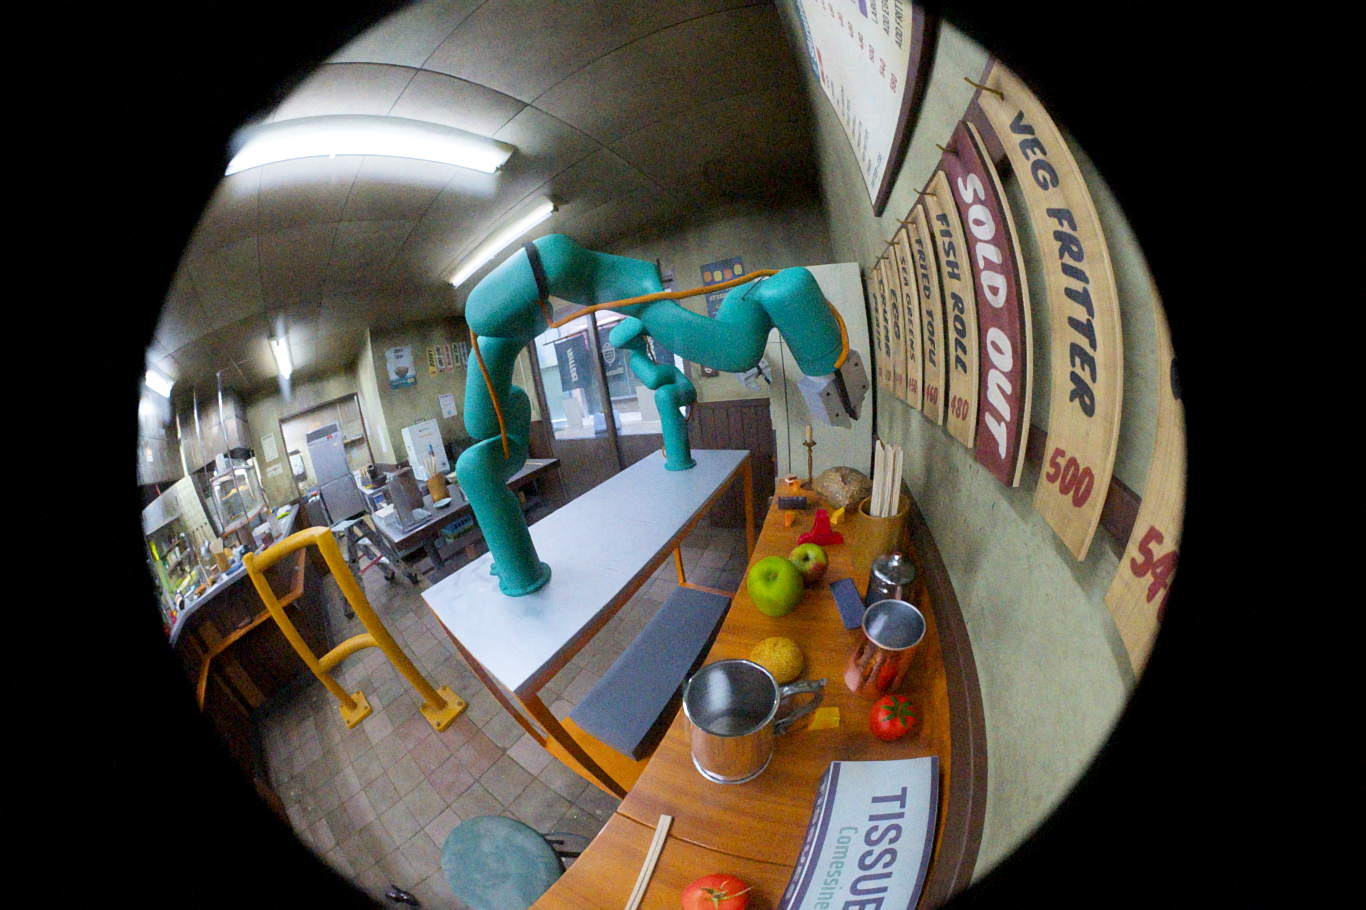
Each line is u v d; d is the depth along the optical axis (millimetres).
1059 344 71
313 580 1676
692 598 1425
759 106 660
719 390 2136
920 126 127
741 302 349
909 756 166
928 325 307
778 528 698
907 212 296
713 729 271
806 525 684
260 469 1517
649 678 1014
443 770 683
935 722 179
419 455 2299
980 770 68
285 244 421
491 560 720
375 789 423
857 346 845
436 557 1257
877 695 252
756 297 350
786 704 297
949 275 208
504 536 548
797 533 661
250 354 828
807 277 289
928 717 198
